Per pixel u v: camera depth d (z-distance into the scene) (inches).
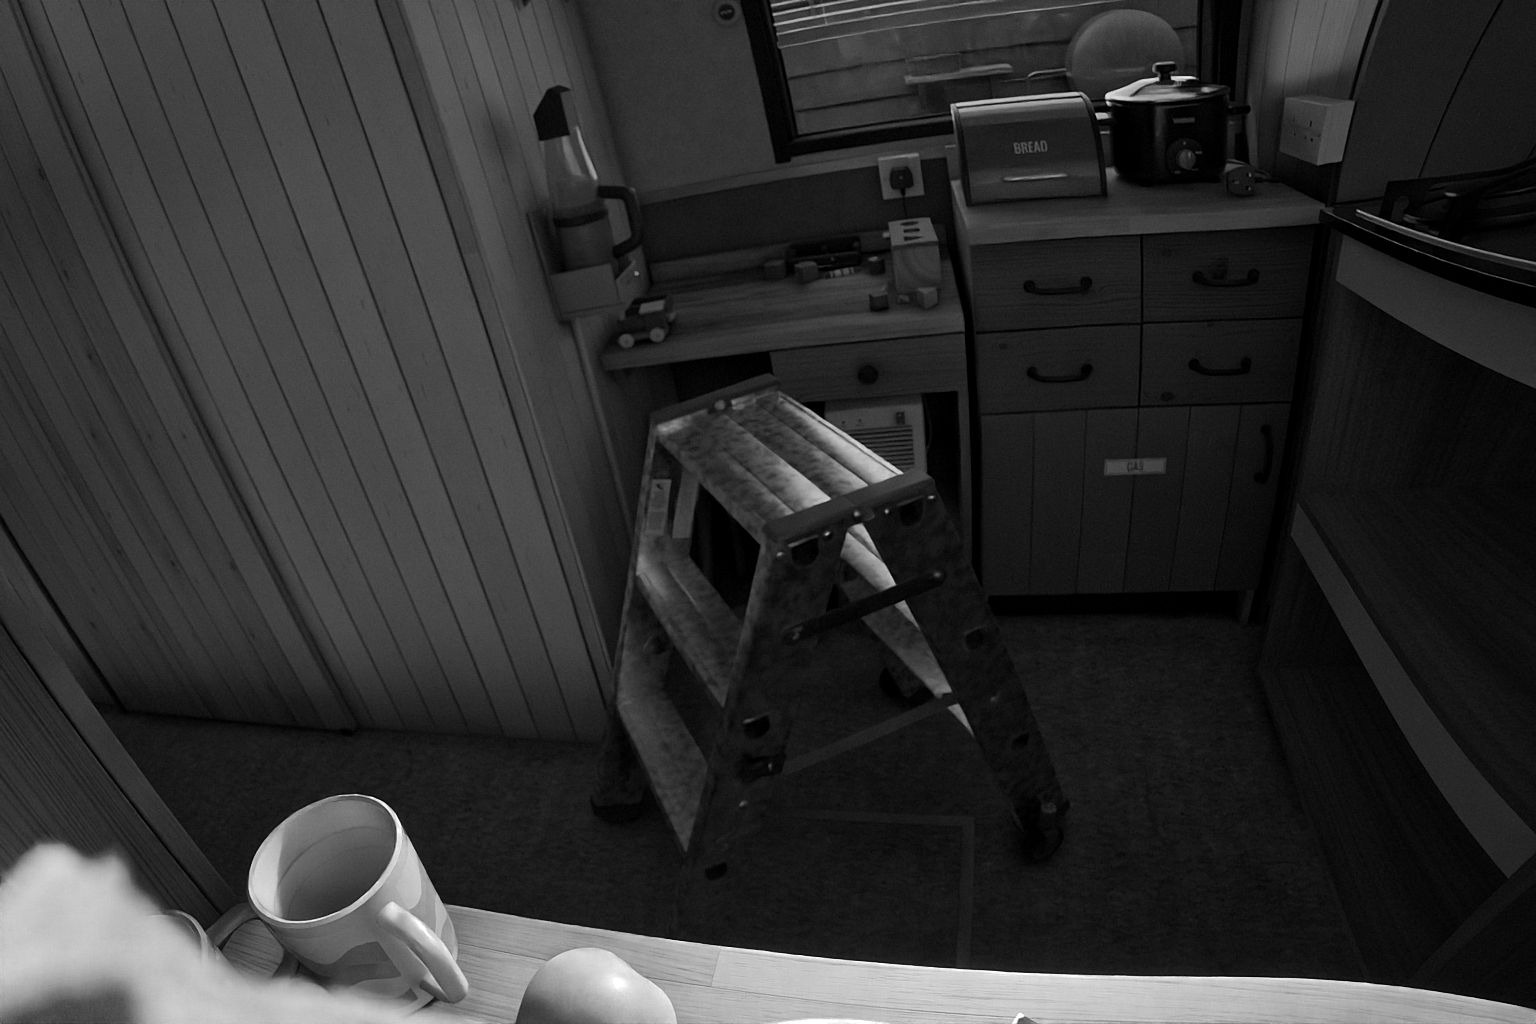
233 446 67.24
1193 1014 11.10
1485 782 26.22
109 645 92.20
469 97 48.02
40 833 16.08
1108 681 59.24
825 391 59.38
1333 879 37.09
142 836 18.44
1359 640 35.57
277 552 73.08
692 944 15.97
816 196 67.37
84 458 73.73
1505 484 37.06
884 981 13.97
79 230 57.86
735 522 81.02
